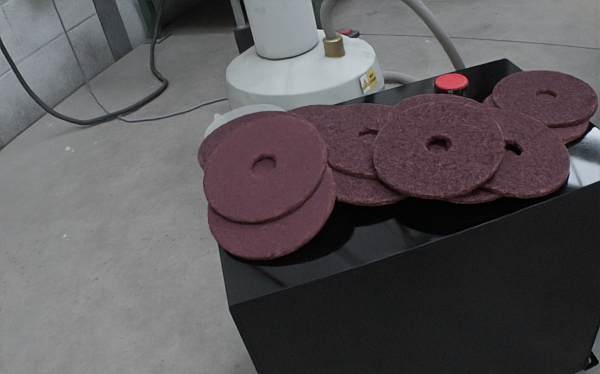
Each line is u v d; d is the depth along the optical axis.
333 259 0.418
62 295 0.961
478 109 0.465
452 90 0.540
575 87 0.519
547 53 1.318
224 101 1.452
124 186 1.219
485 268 0.444
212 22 2.035
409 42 1.520
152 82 1.678
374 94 0.610
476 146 0.437
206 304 0.876
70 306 0.933
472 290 0.457
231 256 0.445
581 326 0.549
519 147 0.454
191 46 1.865
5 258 1.093
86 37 1.792
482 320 0.487
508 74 0.588
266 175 0.467
